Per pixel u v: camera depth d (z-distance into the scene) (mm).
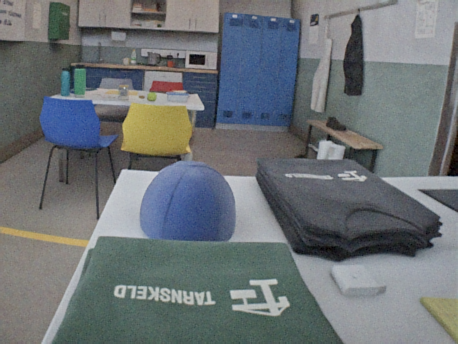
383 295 329
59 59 4202
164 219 465
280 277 334
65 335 237
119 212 566
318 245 420
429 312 296
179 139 1903
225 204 482
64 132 1937
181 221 454
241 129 4778
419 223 411
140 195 645
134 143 1913
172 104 2323
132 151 1961
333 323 293
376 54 2550
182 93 2505
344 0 3141
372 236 428
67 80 2408
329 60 3491
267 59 4538
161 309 288
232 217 493
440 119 1739
